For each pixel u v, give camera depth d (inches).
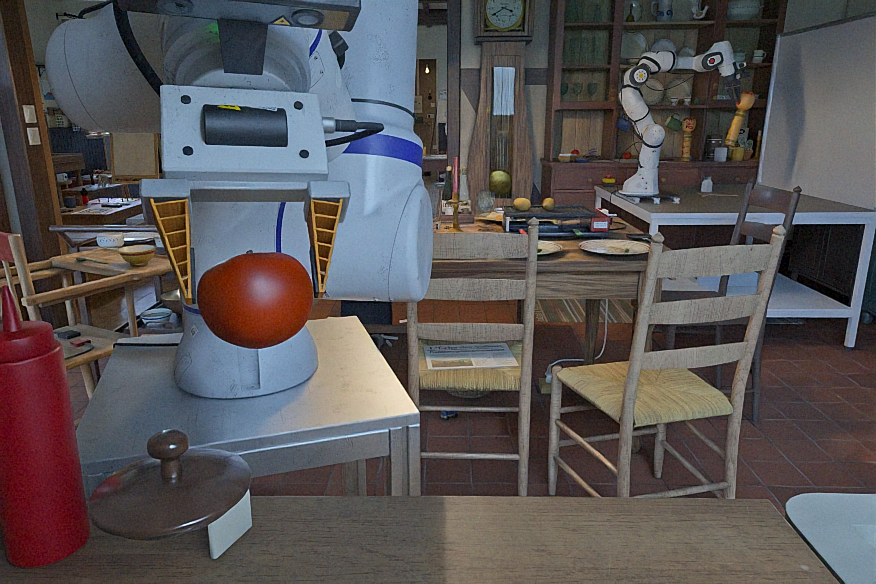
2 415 17.98
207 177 15.31
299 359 35.42
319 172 15.92
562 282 89.09
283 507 22.04
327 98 22.77
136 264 80.00
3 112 130.77
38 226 136.84
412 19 33.87
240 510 20.32
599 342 141.80
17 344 17.79
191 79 16.04
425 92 584.05
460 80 193.89
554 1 180.84
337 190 15.82
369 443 31.85
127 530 13.33
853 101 138.28
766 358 132.78
